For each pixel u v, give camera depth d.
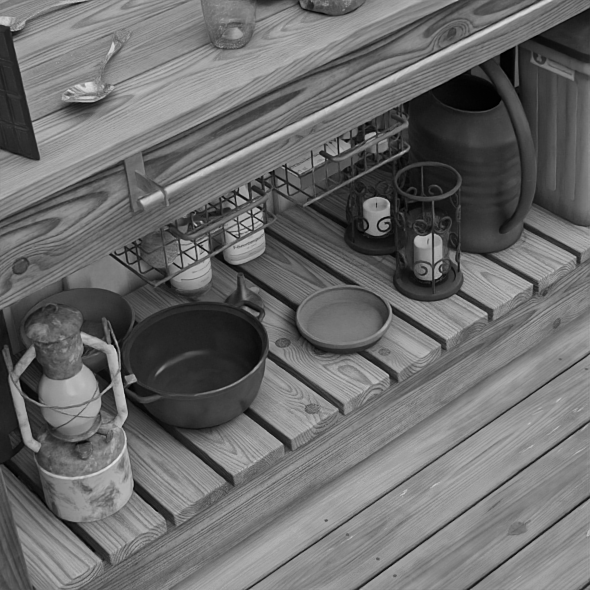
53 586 2.049
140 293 2.590
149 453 2.254
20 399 2.047
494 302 2.497
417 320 2.473
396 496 2.447
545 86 2.543
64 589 2.056
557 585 2.268
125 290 2.664
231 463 2.224
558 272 2.568
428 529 2.382
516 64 3.146
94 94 1.785
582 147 2.546
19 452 2.277
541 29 2.184
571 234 2.641
